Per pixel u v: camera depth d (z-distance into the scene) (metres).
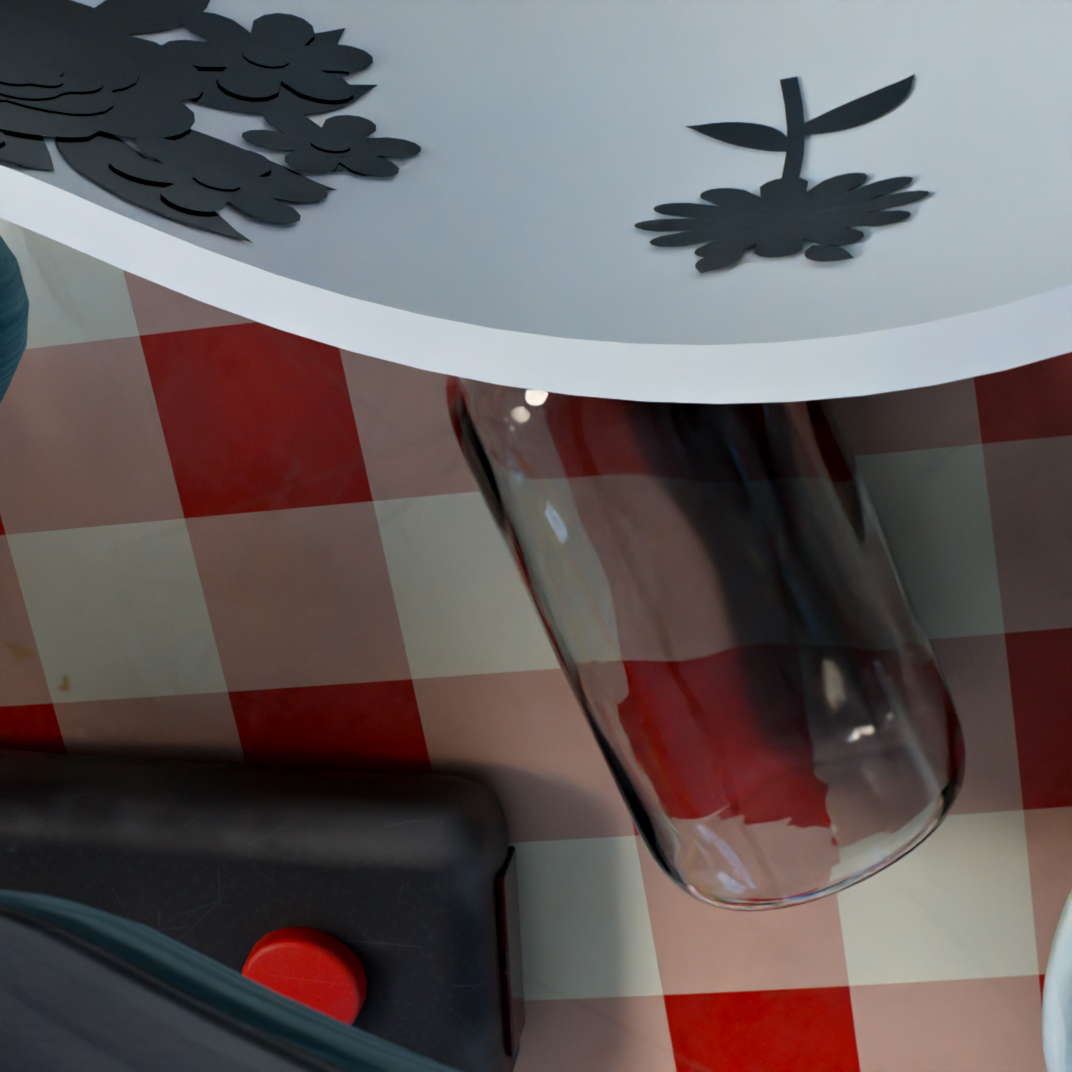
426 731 0.344
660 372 0.196
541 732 0.340
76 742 0.360
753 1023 0.349
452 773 0.346
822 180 0.210
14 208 0.212
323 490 0.334
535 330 0.198
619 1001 0.353
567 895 0.349
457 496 0.330
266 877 0.338
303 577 0.340
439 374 0.324
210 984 0.053
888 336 0.188
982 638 0.318
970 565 0.314
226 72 0.229
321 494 0.335
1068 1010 0.308
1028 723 0.320
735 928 0.344
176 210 0.210
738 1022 0.349
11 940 0.052
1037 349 0.185
